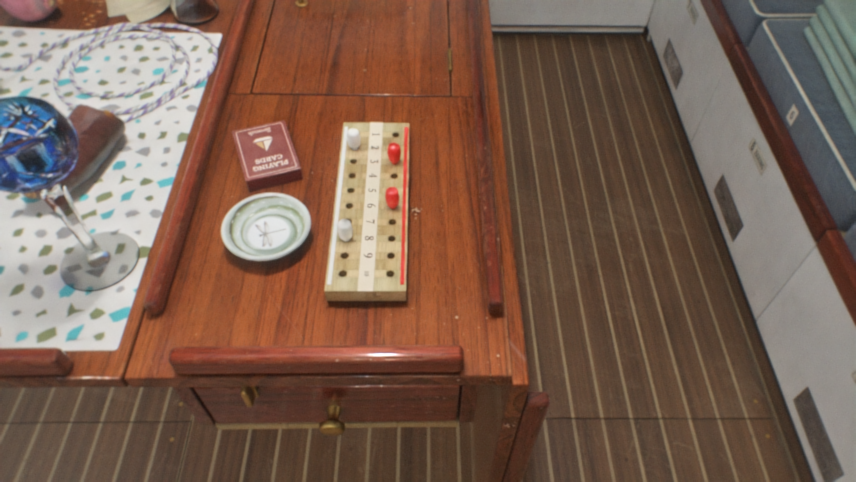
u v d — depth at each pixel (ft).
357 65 2.925
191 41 2.998
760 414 4.564
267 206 2.329
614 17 7.093
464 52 3.005
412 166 2.538
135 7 3.149
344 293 2.078
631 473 4.281
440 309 2.126
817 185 4.201
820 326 4.040
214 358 1.888
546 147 6.212
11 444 4.302
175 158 2.524
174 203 2.384
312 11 3.179
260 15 3.147
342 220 2.136
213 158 2.534
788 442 4.443
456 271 2.224
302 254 2.253
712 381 4.713
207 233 2.300
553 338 4.899
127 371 1.962
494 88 2.959
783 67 4.617
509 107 6.565
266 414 2.274
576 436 4.426
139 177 2.457
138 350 2.006
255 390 2.074
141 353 2.000
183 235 2.251
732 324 5.019
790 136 4.468
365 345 1.929
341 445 4.345
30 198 2.274
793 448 4.418
